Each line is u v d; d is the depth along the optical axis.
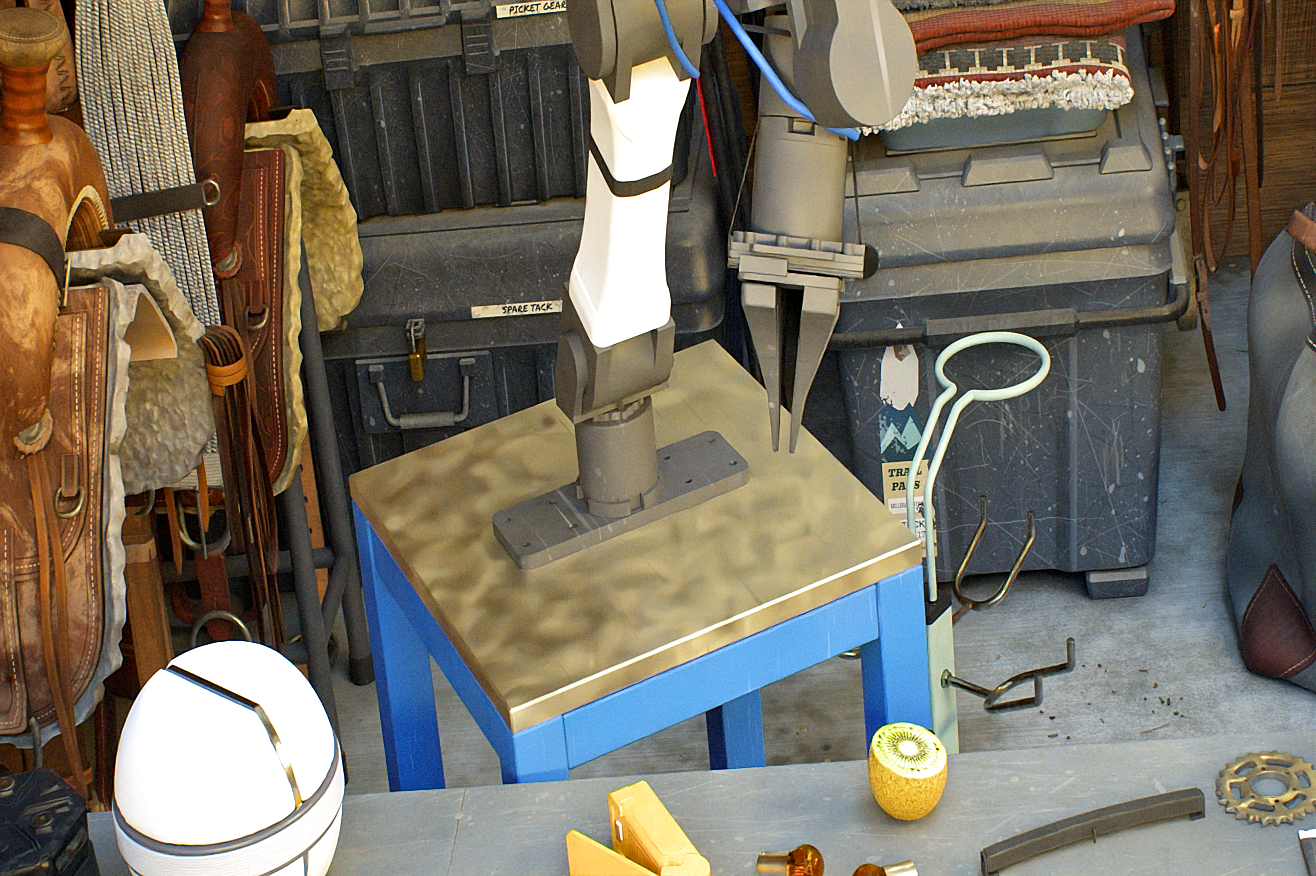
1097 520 3.959
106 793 3.795
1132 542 3.969
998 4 3.756
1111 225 3.778
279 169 3.641
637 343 2.076
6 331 2.828
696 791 1.914
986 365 3.890
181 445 3.260
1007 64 3.718
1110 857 1.798
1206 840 1.800
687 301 4.014
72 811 1.872
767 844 1.855
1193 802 1.814
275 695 1.809
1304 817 1.802
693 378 2.323
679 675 2.013
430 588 2.104
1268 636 3.791
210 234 3.563
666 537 2.120
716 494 2.160
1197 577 4.027
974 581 4.094
